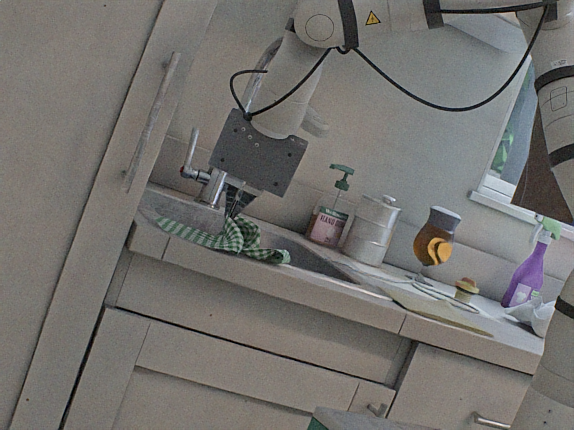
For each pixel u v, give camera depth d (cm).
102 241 134.2
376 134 213.3
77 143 131.2
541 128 200.8
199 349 142.3
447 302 171.7
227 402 146.4
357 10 127.0
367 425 127.2
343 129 210.5
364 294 153.3
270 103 134.7
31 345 134.5
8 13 124.5
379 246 199.2
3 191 129.0
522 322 200.8
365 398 153.4
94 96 130.7
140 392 141.5
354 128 211.3
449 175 221.4
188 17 131.9
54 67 128.0
